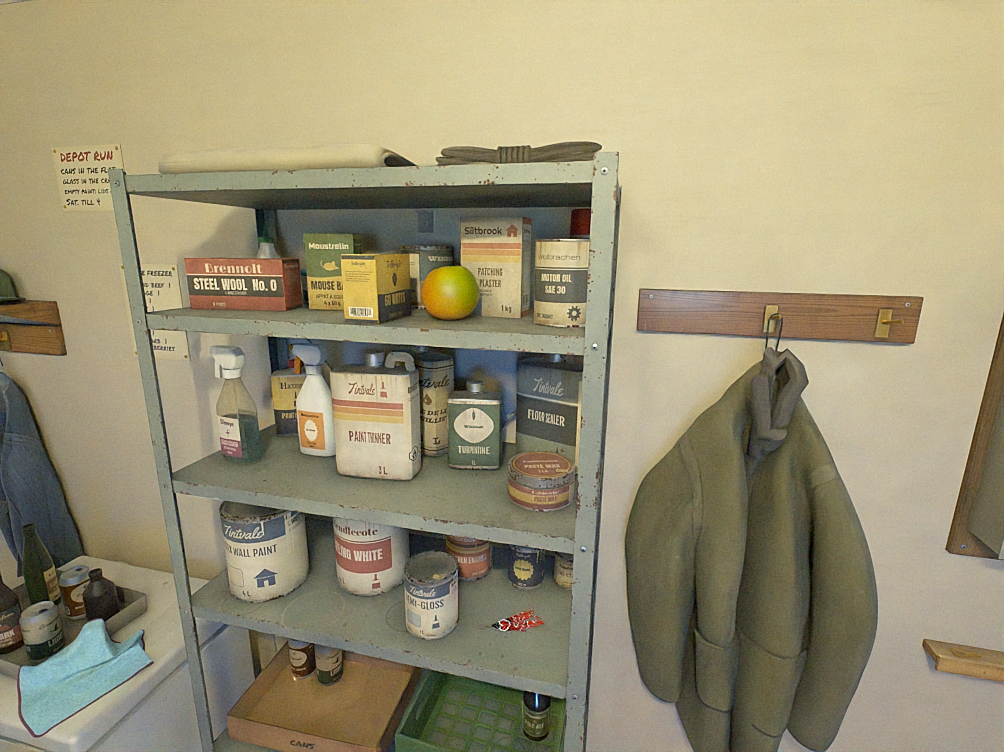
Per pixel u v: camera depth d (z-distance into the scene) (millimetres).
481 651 933
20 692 1065
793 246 979
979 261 911
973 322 935
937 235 918
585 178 668
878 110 898
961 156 884
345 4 1083
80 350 1497
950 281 929
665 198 1015
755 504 1007
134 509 1594
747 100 943
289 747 1135
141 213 1334
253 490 939
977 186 888
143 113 1265
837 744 1190
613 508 1194
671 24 945
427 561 1002
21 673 1071
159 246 1344
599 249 681
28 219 1433
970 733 1107
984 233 900
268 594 1058
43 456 1567
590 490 764
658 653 1084
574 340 721
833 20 885
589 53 990
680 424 1110
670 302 1039
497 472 1027
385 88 1103
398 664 1359
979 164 880
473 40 1037
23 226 1443
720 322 1024
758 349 1036
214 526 1525
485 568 1144
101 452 1573
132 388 1481
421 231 1151
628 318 1086
